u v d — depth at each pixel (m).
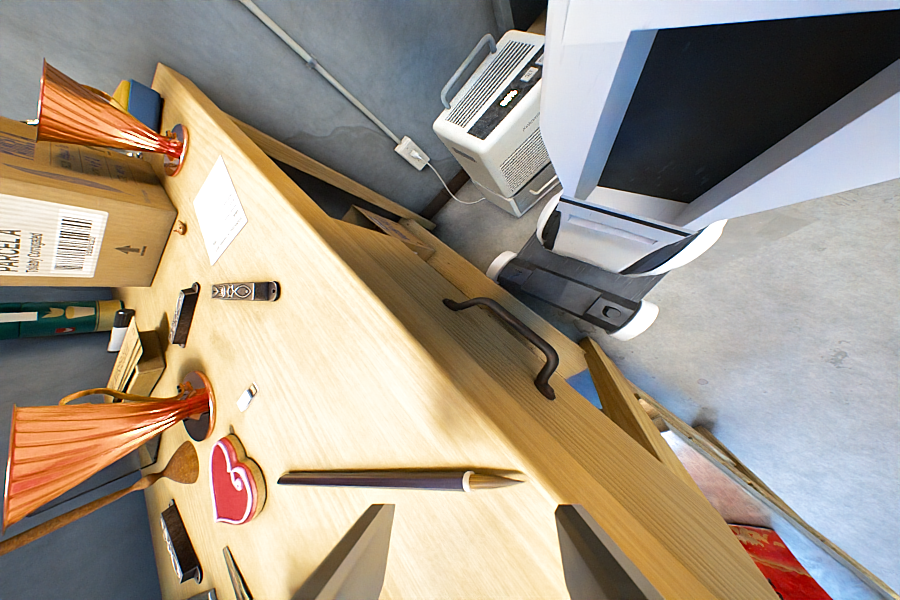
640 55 0.091
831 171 0.081
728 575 0.106
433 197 1.056
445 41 0.578
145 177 0.319
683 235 0.151
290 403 0.153
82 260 0.265
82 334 0.408
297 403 0.150
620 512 0.090
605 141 0.135
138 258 0.296
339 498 0.127
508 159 0.571
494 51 0.484
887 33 0.068
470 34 0.596
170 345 0.279
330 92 0.533
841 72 0.079
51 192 0.216
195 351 0.239
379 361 0.117
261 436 0.169
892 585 0.529
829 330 0.586
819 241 0.599
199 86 0.419
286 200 0.171
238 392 0.190
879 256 0.556
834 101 0.087
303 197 0.200
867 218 0.566
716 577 0.100
